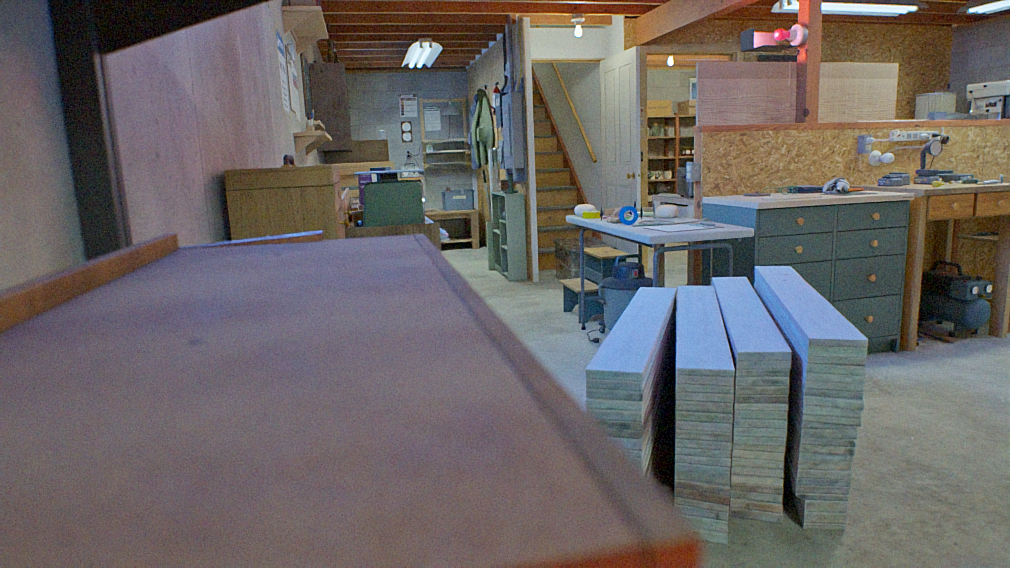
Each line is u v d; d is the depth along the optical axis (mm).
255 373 332
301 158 3550
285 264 711
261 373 332
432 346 371
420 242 860
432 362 341
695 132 3504
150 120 998
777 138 3551
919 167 3806
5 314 447
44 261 631
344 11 4892
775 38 3502
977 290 3483
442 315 445
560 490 204
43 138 647
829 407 1716
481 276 6170
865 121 3707
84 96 690
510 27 5568
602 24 5776
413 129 8180
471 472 218
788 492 2050
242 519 193
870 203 3176
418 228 2089
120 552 177
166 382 323
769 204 3021
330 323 434
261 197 1418
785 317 2023
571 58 5936
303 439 249
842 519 1817
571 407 271
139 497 207
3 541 183
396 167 8214
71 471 227
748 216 3097
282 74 2908
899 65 6266
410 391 298
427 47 6333
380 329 413
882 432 2444
